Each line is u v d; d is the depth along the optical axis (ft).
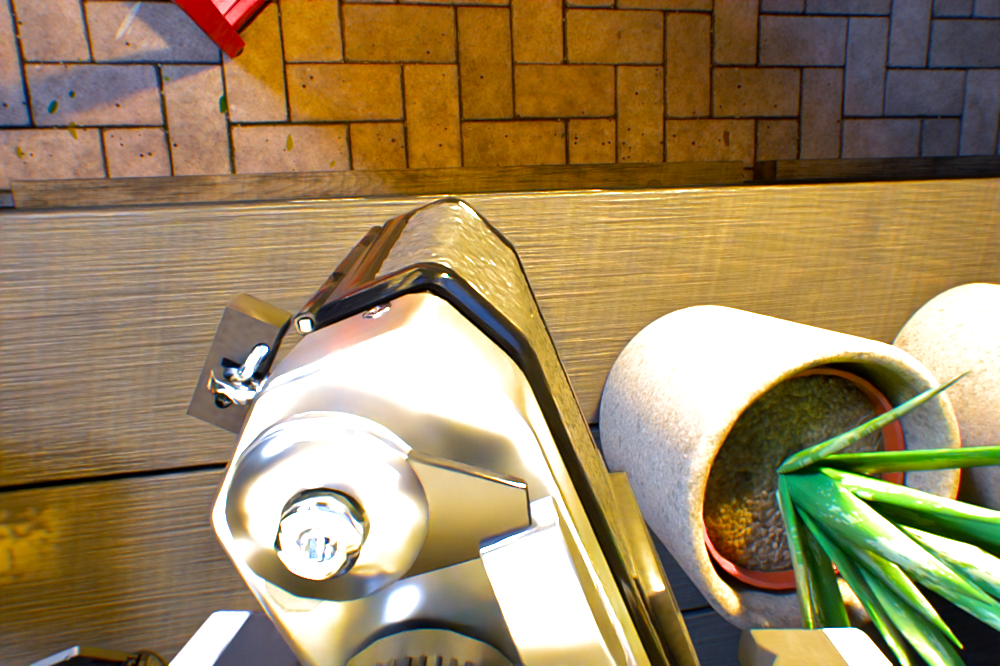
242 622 0.272
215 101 3.822
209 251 1.016
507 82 4.151
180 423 1.054
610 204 1.137
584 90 4.259
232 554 0.200
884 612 0.771
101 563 1.068
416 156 4.114
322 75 3.915
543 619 0.175
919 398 0.617
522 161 4.262
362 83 3.970
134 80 3.714
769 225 1.209
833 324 1.277
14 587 1.047
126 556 1.075
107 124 3.727
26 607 1.056
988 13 4.774
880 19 4.603
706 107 4.454
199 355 1.041
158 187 3.604
